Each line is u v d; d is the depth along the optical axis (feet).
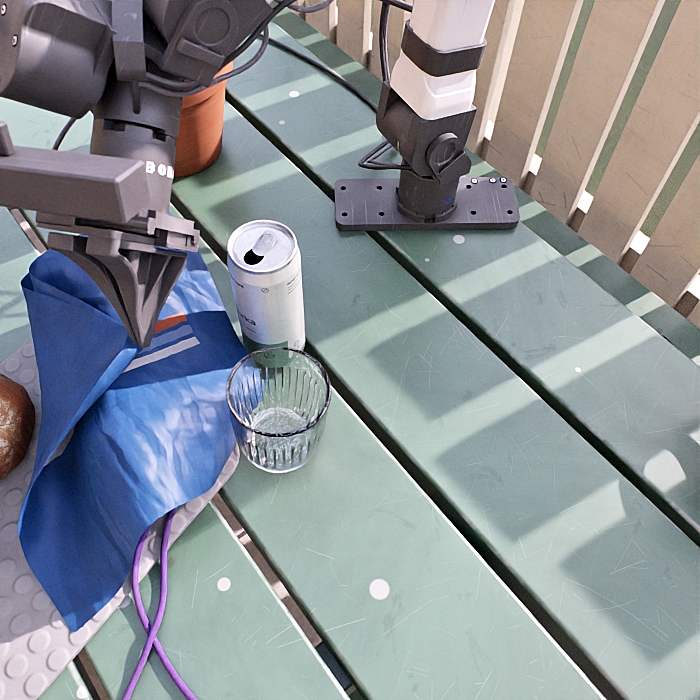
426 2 1.747
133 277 1.509
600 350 2.107
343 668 1.658
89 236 1.398
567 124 3.783
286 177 2.510
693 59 3.015
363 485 1.850
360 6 4.720
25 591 1.669
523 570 1.730
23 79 1.277
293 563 1.731
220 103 2.341
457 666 1.604
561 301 2.211
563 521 1.803
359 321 2.153
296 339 1.947
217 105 2.321
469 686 1.581
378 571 1.723
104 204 1.183
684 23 2.964
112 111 1.444
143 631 1.636
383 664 1.604
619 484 1.863
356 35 4.932
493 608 1.678
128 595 1.681
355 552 1.749
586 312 2.187
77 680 1.577
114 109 1.442
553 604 1.686
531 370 2.064
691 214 3.439
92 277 1.554
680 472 1.886
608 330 2.150
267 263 1.671
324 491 1.839
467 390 2.020
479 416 1.973
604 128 3.597
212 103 2.279
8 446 1.766
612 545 1.770
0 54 1.302
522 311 2.186
